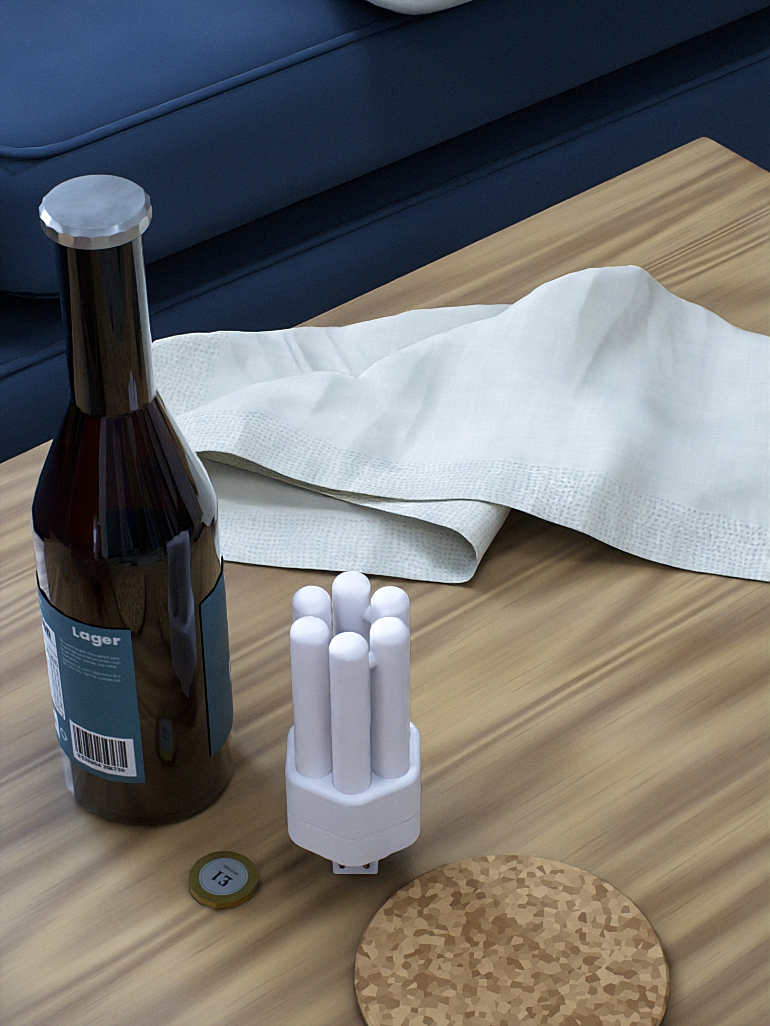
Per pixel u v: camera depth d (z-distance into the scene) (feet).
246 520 3.170
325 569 3.090
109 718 2.656
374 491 3.140
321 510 3.166
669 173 3.808
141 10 4.283
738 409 3.297
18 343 4.258
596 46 4.660
